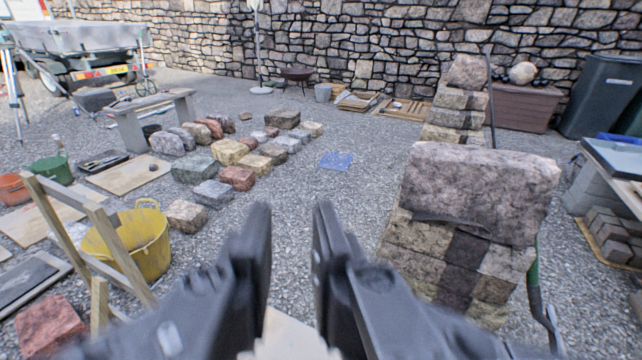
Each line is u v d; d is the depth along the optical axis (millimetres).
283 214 2012
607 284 1550
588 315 1382
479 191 734
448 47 4032
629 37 3189
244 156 2539
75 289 1429
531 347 52
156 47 6652
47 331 1122
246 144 2871
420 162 800
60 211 1936
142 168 2486
